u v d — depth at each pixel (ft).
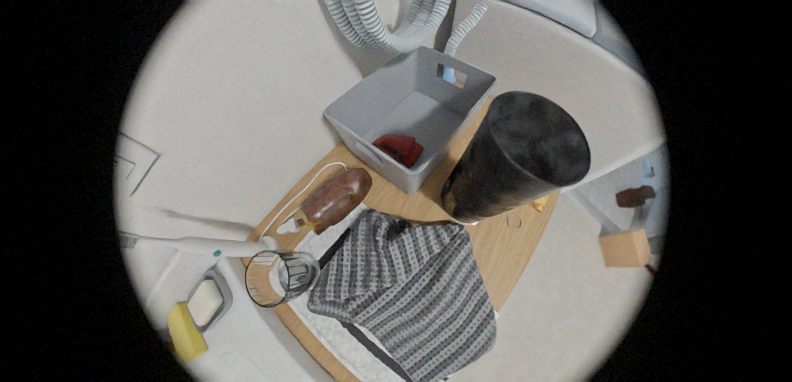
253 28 0.442
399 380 0.652
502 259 0.846
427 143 1.143
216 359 0.649
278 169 0.958
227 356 0.738
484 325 0.685
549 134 0.490
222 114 0.545
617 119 0.691
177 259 0.579
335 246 0.937
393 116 1.256
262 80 0.595
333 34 0.690
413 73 1.177
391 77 1.034
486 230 0.913
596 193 3.334
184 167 0.515
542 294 2.731
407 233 0.789
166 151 0.428
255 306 0.738
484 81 0.903
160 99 0.336
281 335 0.704
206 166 0.596
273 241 0.946
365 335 0.753
